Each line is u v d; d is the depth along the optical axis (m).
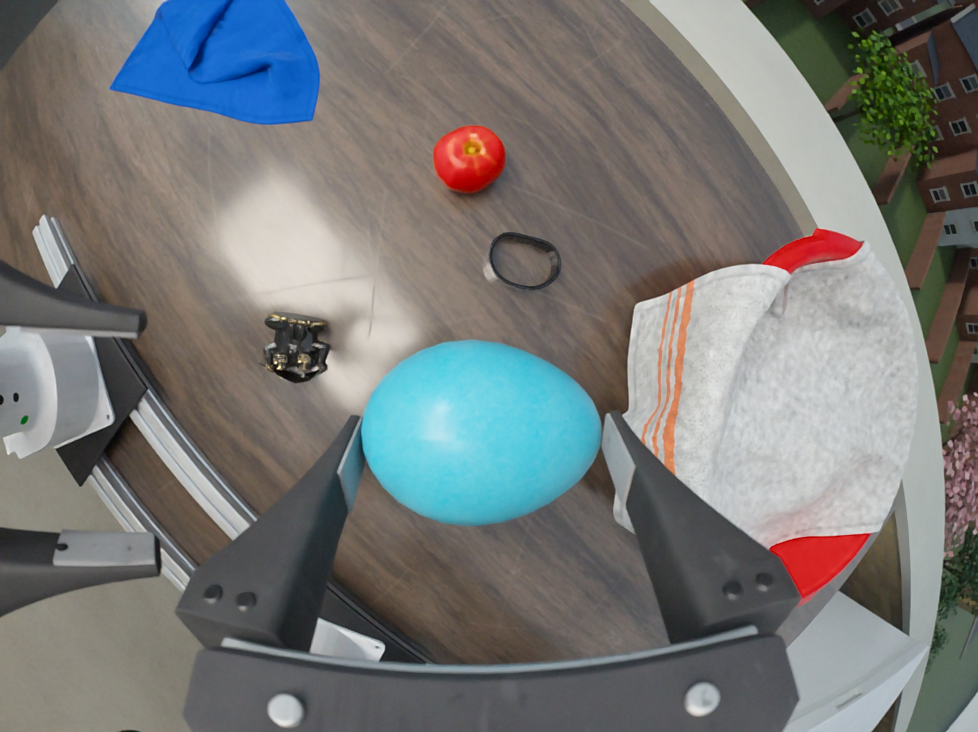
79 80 0.318
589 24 0.398
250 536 0.086
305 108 0.372
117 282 0.360
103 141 0.339
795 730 0.511
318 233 0.386
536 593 0.443
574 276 0.419
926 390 0.785
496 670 0.065
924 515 0.848
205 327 0.379
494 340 0.414
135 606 0.817
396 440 0.114
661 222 0.426
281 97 0.362
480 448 0.110
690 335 0.328
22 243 0.329
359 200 0.388
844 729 0.542
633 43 0.406
